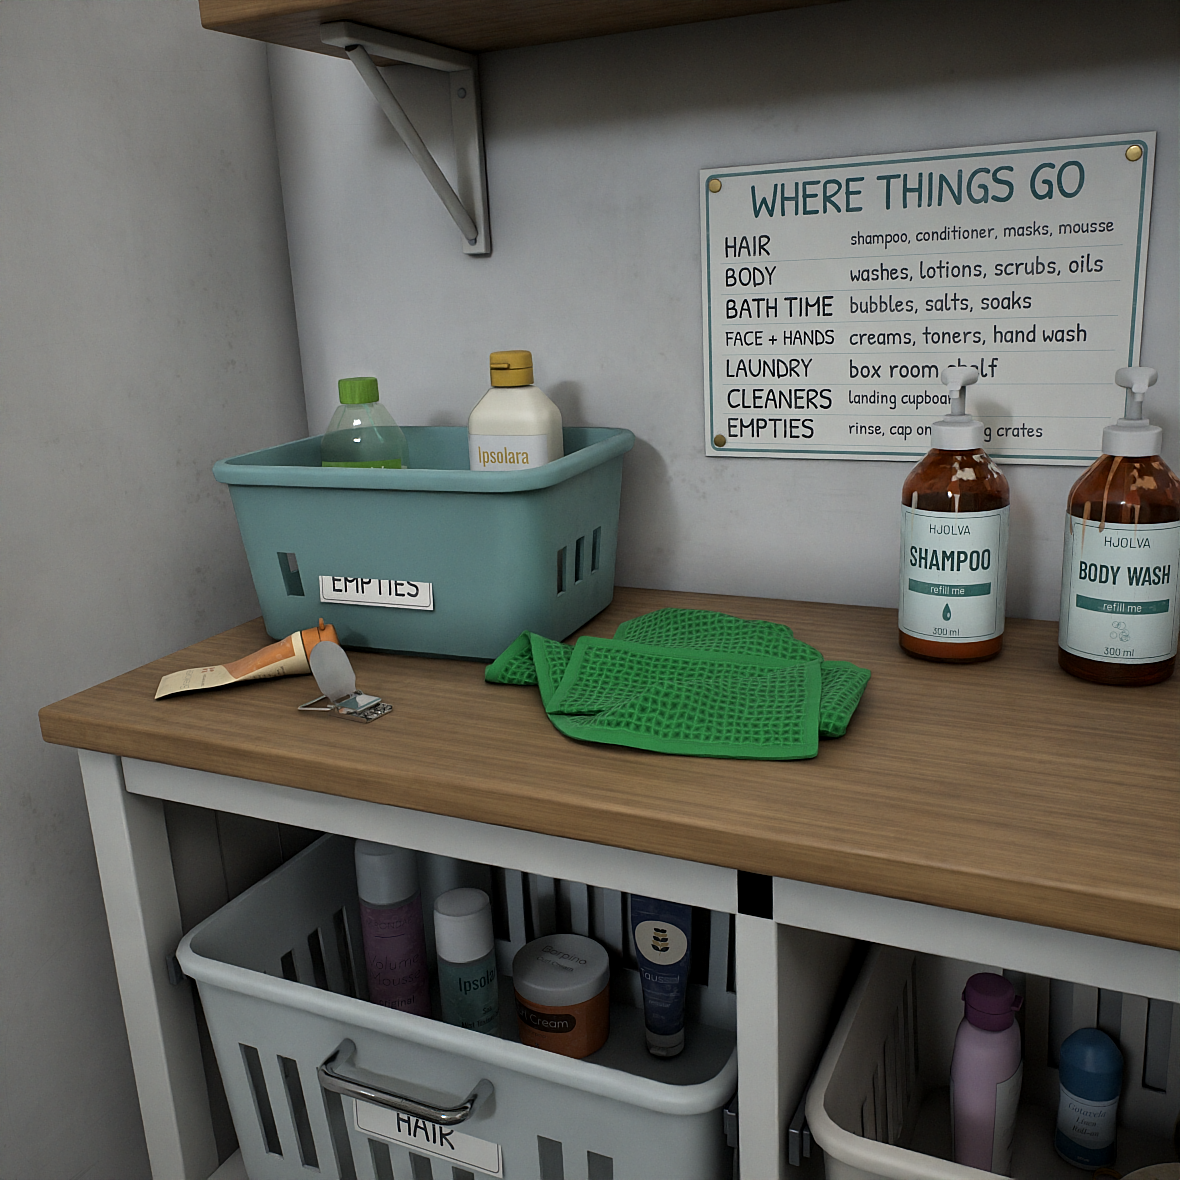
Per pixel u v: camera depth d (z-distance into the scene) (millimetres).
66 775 848
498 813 604
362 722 694
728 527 912
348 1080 694
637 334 904
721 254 856
